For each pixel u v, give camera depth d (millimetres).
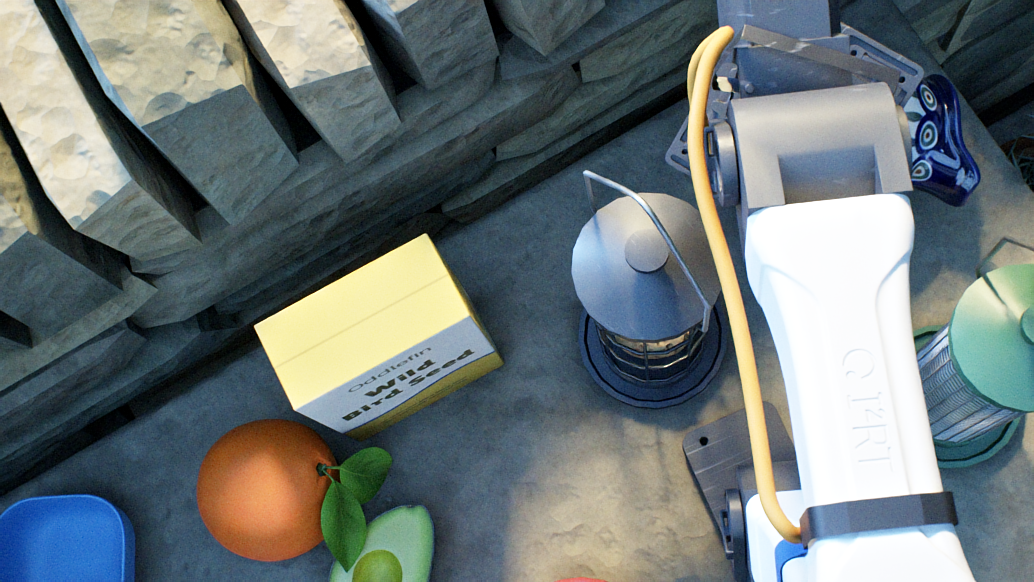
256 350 968
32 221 732
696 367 917
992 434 884
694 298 716
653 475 911
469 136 910
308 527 858
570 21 816
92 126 713
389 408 889
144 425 961
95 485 955
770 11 583
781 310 518
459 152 928
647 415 921
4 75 727
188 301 925
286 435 867
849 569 468
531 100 908
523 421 930
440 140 897
